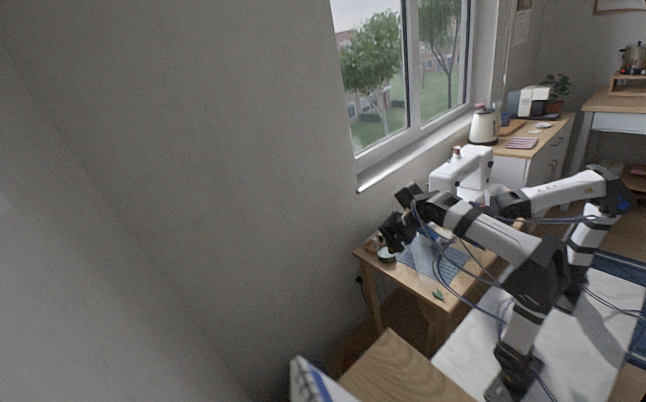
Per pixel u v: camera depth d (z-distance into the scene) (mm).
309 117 1051
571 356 708
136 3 653
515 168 1540
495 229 533
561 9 2099
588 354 701
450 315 974
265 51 877
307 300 1343
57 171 486
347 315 1606
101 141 683
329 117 1113
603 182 648
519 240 504
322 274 1360
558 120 1782
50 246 325
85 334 295
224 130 863
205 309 999
